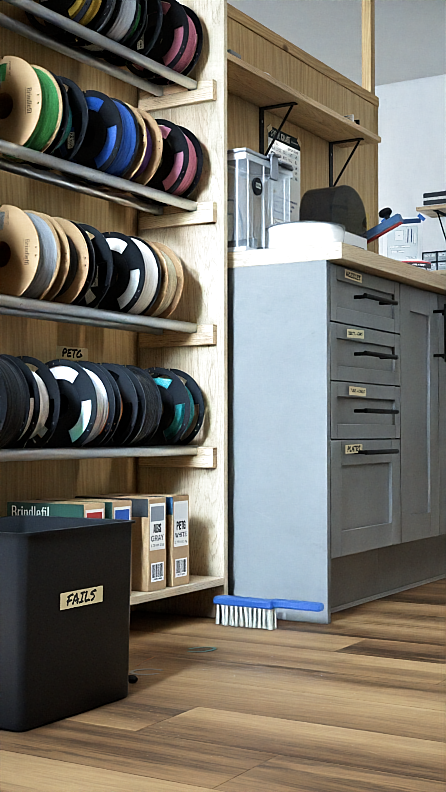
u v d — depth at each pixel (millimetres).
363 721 1797
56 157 2368
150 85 2837
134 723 1785
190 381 2788
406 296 3157
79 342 2731
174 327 2738
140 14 2649
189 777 1507
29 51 2591
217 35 2829
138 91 2947
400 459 3107
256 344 2818
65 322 2556
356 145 3883
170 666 2218
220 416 2798
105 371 2498
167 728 1755
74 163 2417
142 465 2889
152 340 2882
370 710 1868
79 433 2428
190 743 1670
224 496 2789
